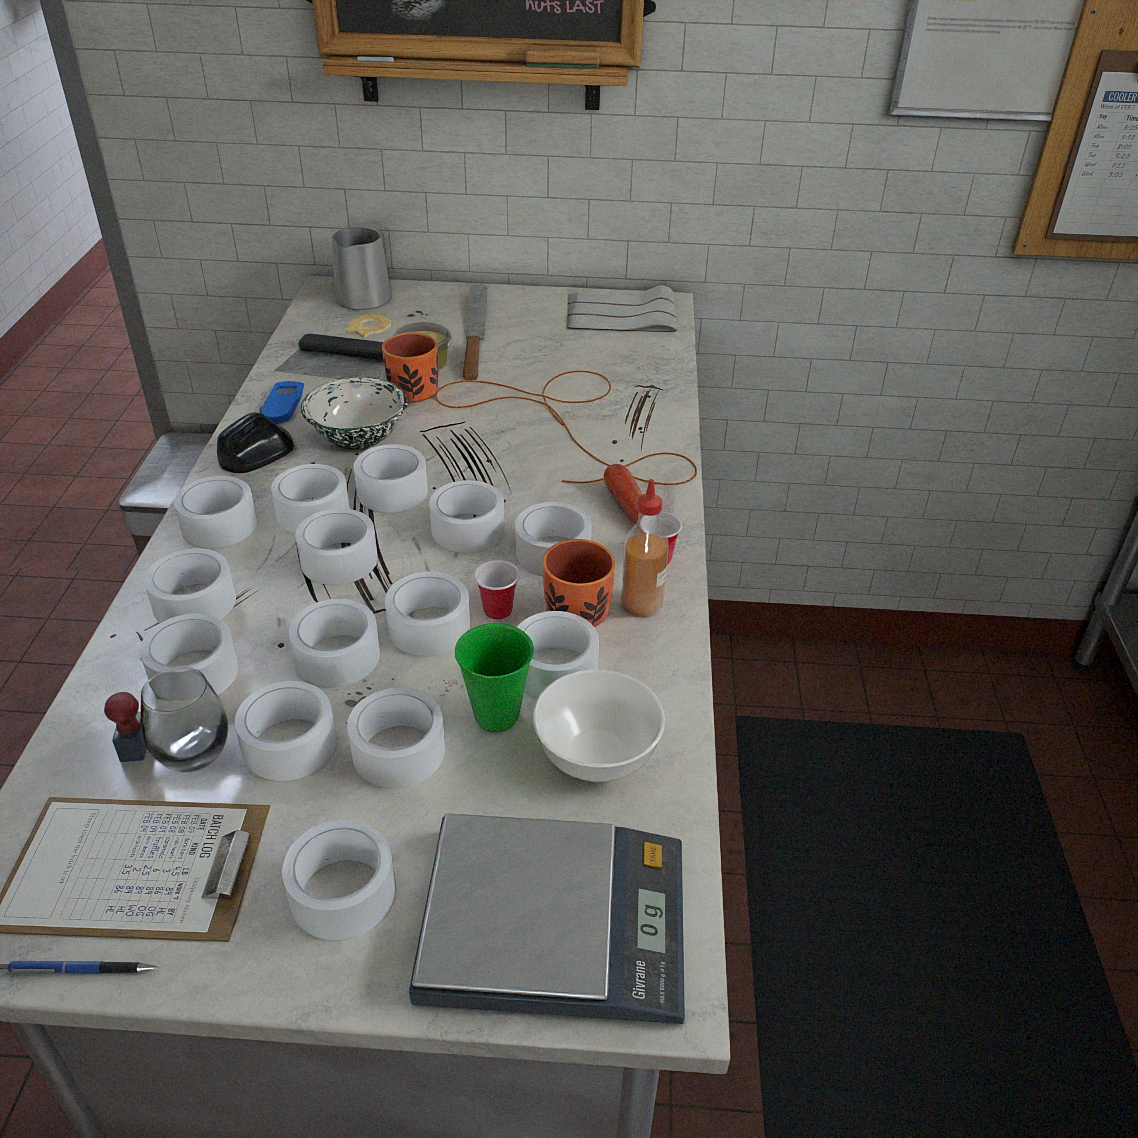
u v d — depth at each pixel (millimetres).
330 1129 1188
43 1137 1723
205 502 1499
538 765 1170
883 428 2269
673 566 1437
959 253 2022
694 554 1458
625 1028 944
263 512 1513
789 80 1851
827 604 2581
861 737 2402
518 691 1166
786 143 1917
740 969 1970
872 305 2098
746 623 2636
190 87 1924
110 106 1954
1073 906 2080
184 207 2064
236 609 1356
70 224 3941
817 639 2654
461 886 1010
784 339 2155
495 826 1063
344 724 1211
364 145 1968
